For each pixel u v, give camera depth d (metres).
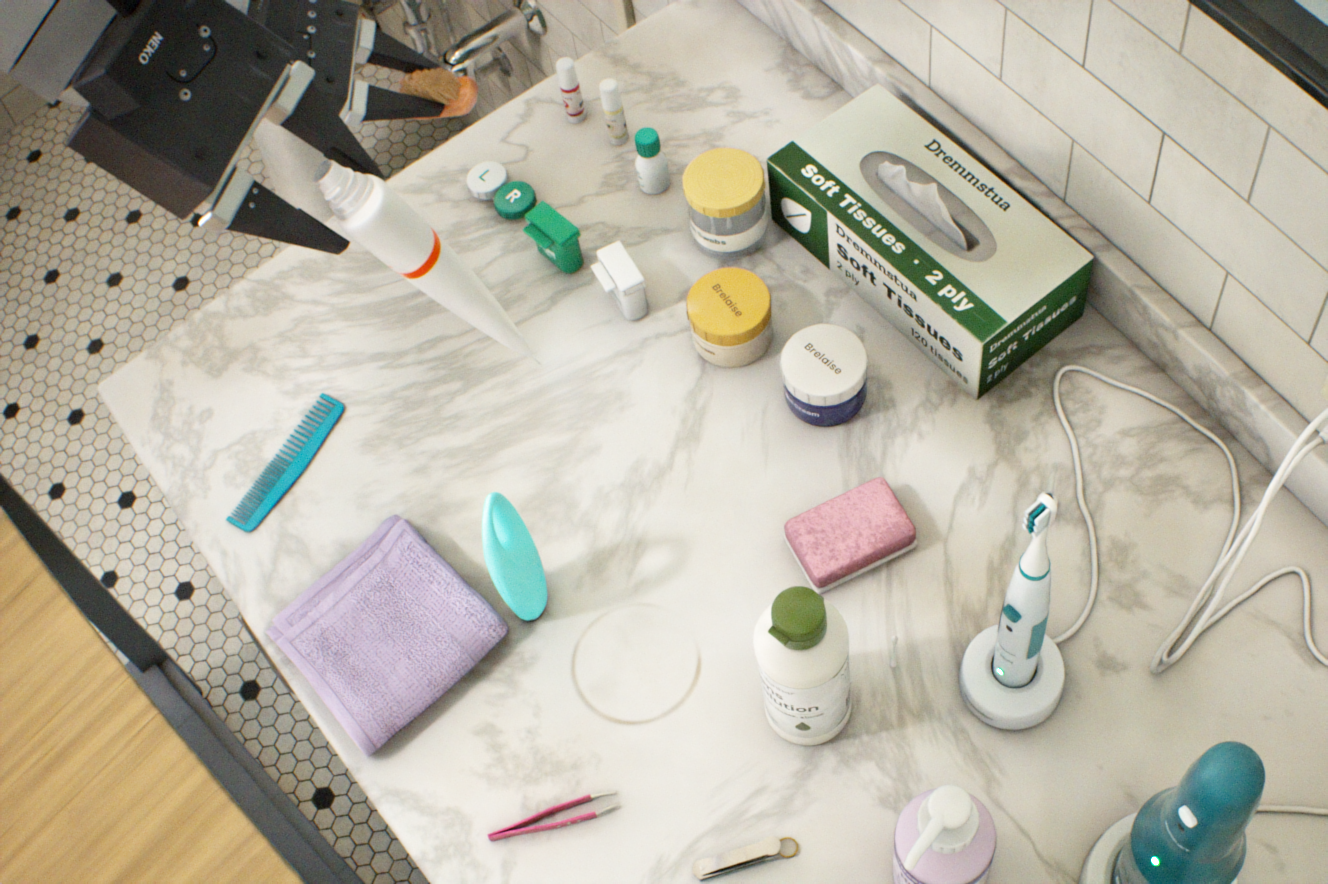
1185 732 1.057
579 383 1.182
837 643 0.959
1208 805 0.799
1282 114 0.895
